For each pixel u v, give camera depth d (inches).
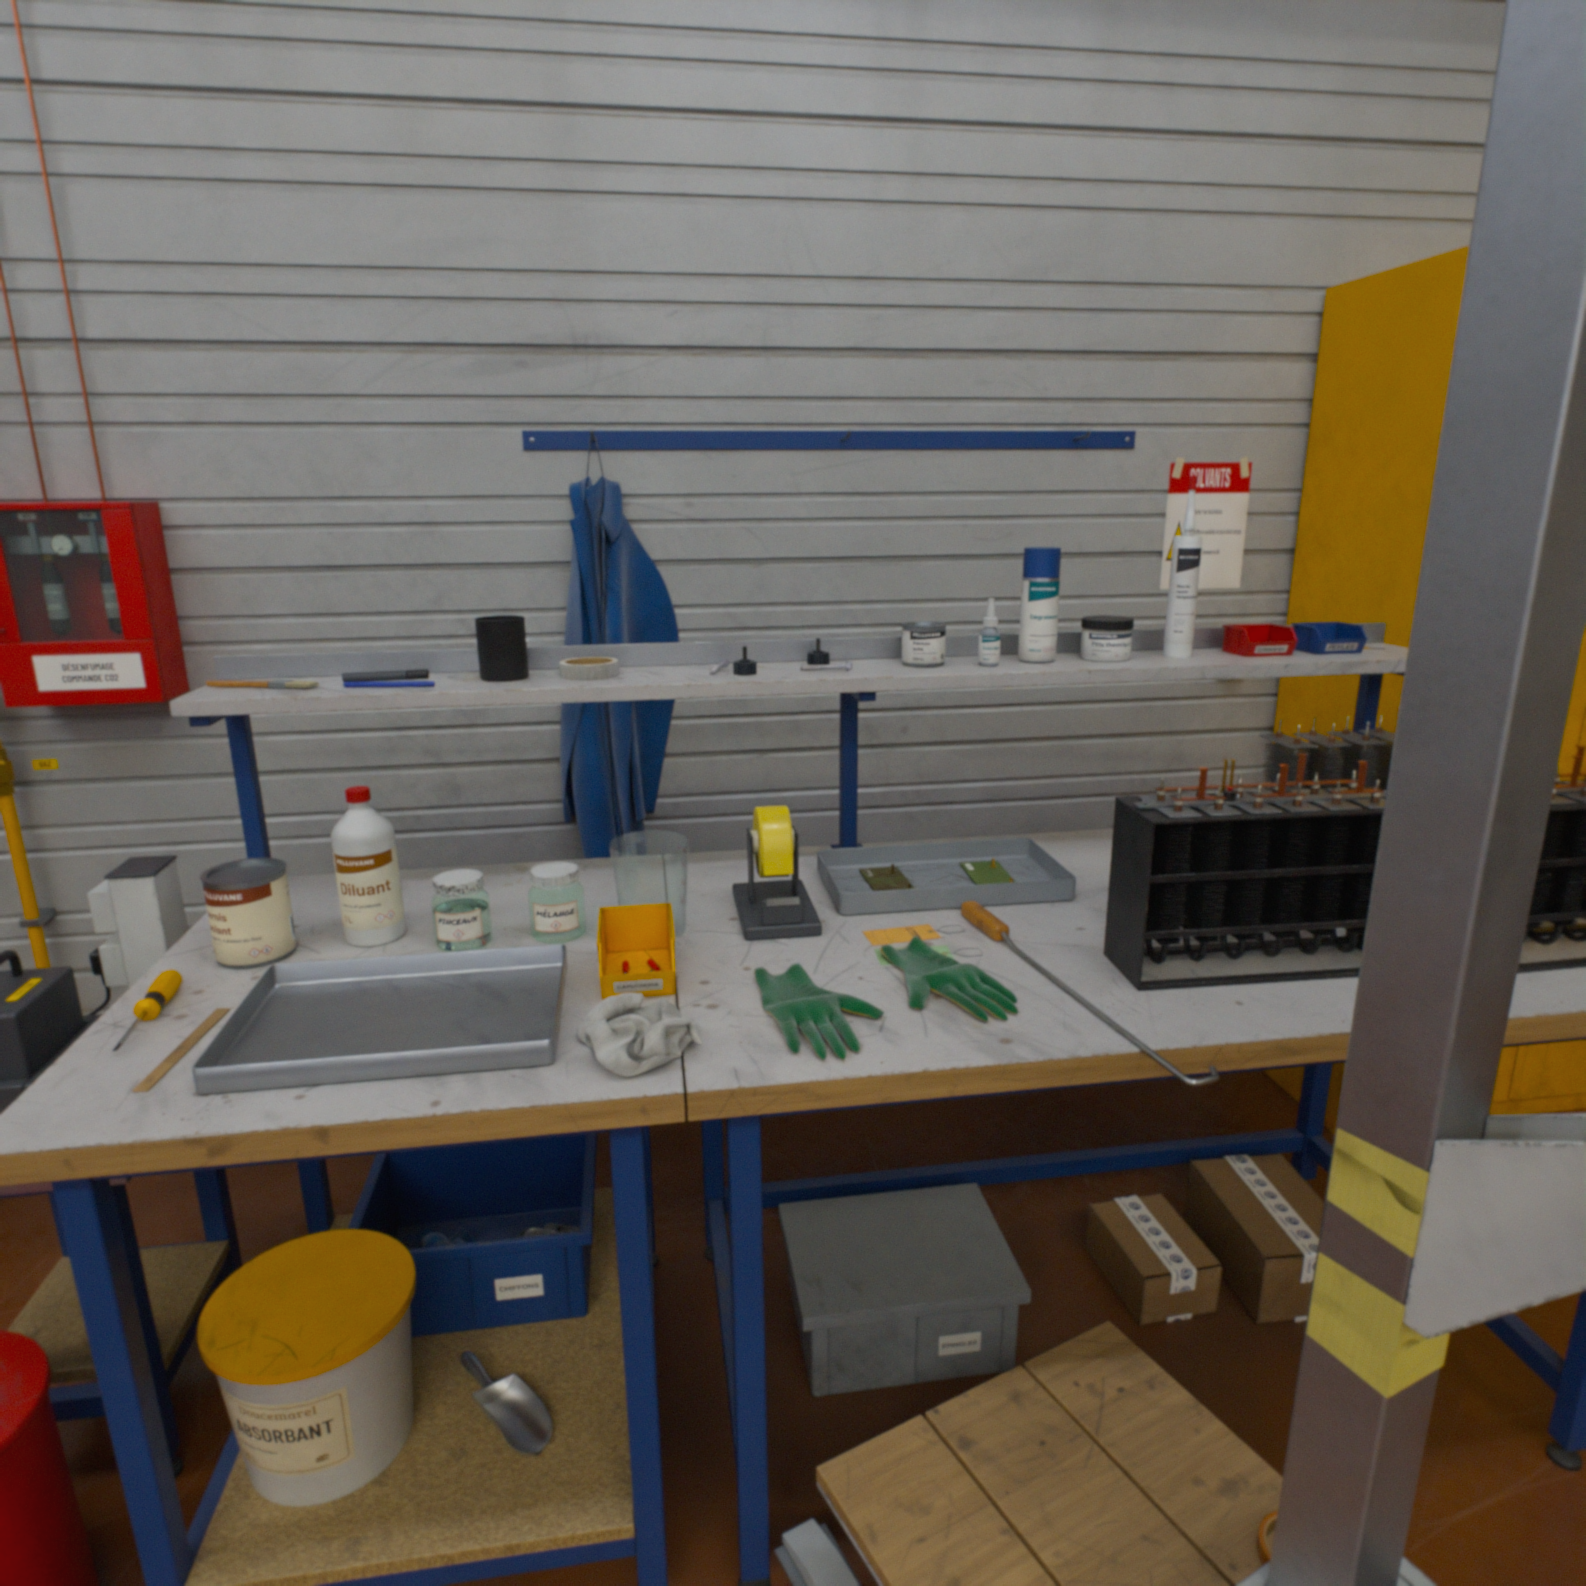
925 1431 53.84
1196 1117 102.62
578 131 83.26
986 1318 71.45
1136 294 93.16
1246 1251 77.94
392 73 80.35
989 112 87.40
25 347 81.75
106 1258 46.81
